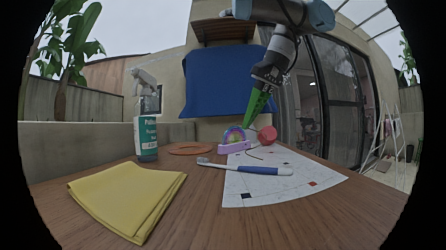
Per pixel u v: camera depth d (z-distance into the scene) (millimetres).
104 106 2228
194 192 131
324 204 66
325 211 57
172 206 97
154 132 261
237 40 981
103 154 186
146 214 69
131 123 305
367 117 2439
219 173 192
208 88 888
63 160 68
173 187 130
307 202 81
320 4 71
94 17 758
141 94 244
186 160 269
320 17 84
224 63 878
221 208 99
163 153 329
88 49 1000
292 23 120
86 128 143
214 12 1010
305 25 118
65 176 58
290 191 109
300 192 101
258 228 66
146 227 55
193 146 433
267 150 324
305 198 88
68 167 77
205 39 924
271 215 79
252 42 967
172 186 132
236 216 85
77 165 103
